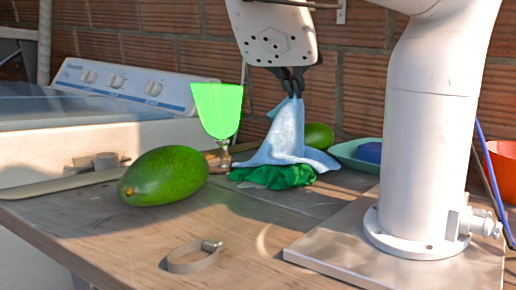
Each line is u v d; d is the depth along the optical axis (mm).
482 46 245
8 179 472
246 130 867
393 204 273
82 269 245
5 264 485
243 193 386
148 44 957
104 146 573
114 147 588
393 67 253
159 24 912
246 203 358
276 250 275
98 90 862
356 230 300
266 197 378
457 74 236
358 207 352
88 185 360
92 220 290
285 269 250
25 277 508
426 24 252
